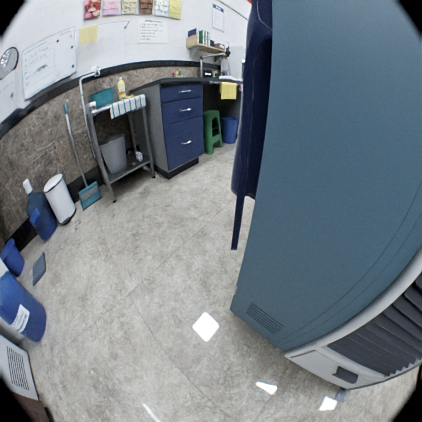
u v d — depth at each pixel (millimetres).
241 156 278
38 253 653
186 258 812
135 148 1548
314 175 158
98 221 992
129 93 1240
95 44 677
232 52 1710
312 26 73
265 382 364
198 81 1136
